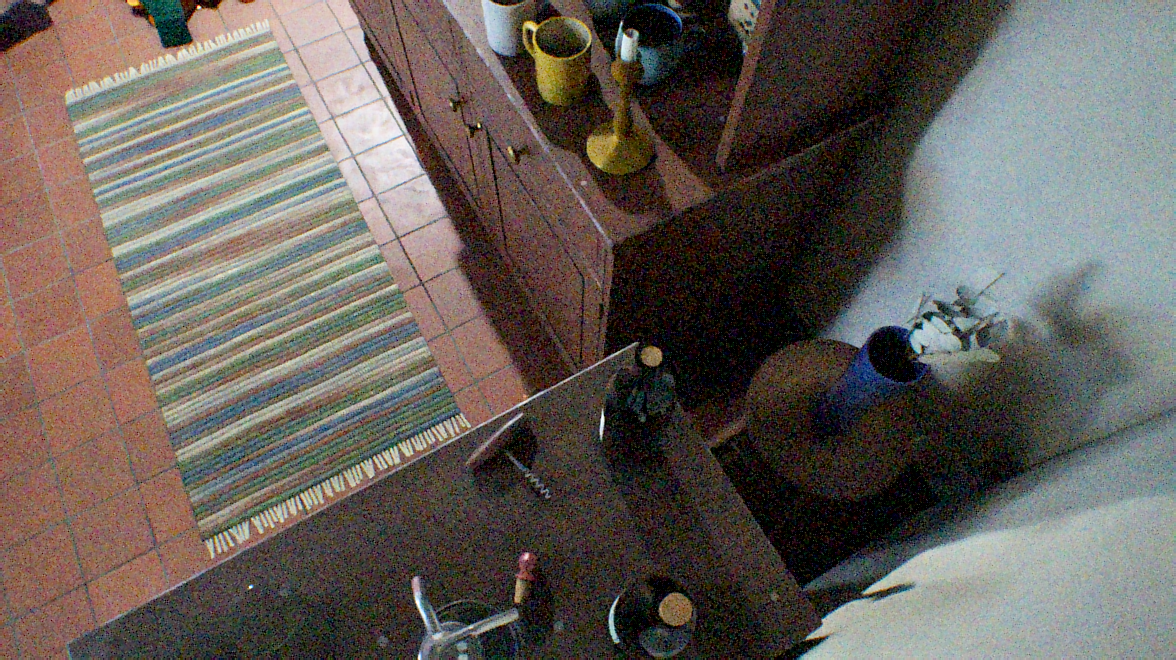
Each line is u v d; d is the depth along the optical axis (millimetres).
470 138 1513
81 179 2032
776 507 1467
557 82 985
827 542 1633
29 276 1898
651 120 1022
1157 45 711
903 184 1125
